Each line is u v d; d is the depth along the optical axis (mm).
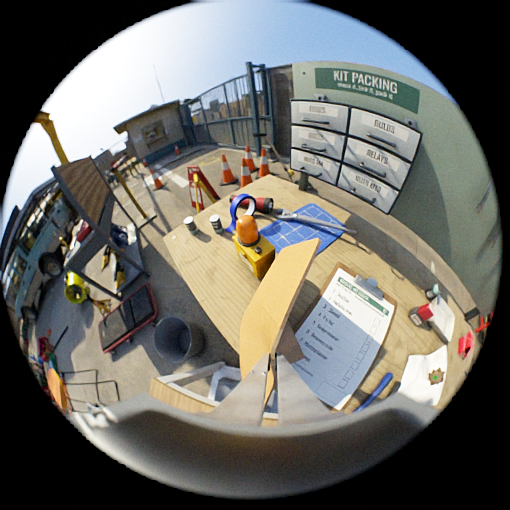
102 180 1182
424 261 977
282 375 75
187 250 454
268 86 1667
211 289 362
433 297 210
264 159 2078
